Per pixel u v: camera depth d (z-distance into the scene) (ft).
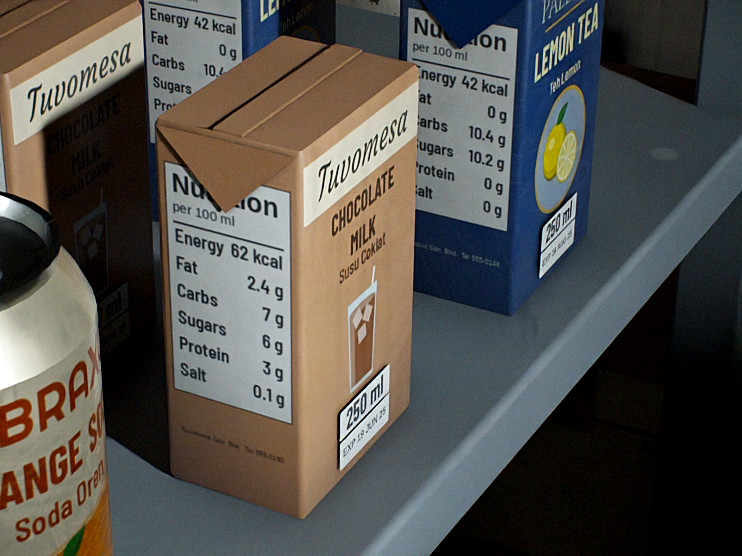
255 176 1.459
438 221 1.895
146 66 1.991
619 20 5.833
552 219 1.930
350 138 1.501
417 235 1.915
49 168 1.645
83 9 1.693
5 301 1.177
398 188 1.611
